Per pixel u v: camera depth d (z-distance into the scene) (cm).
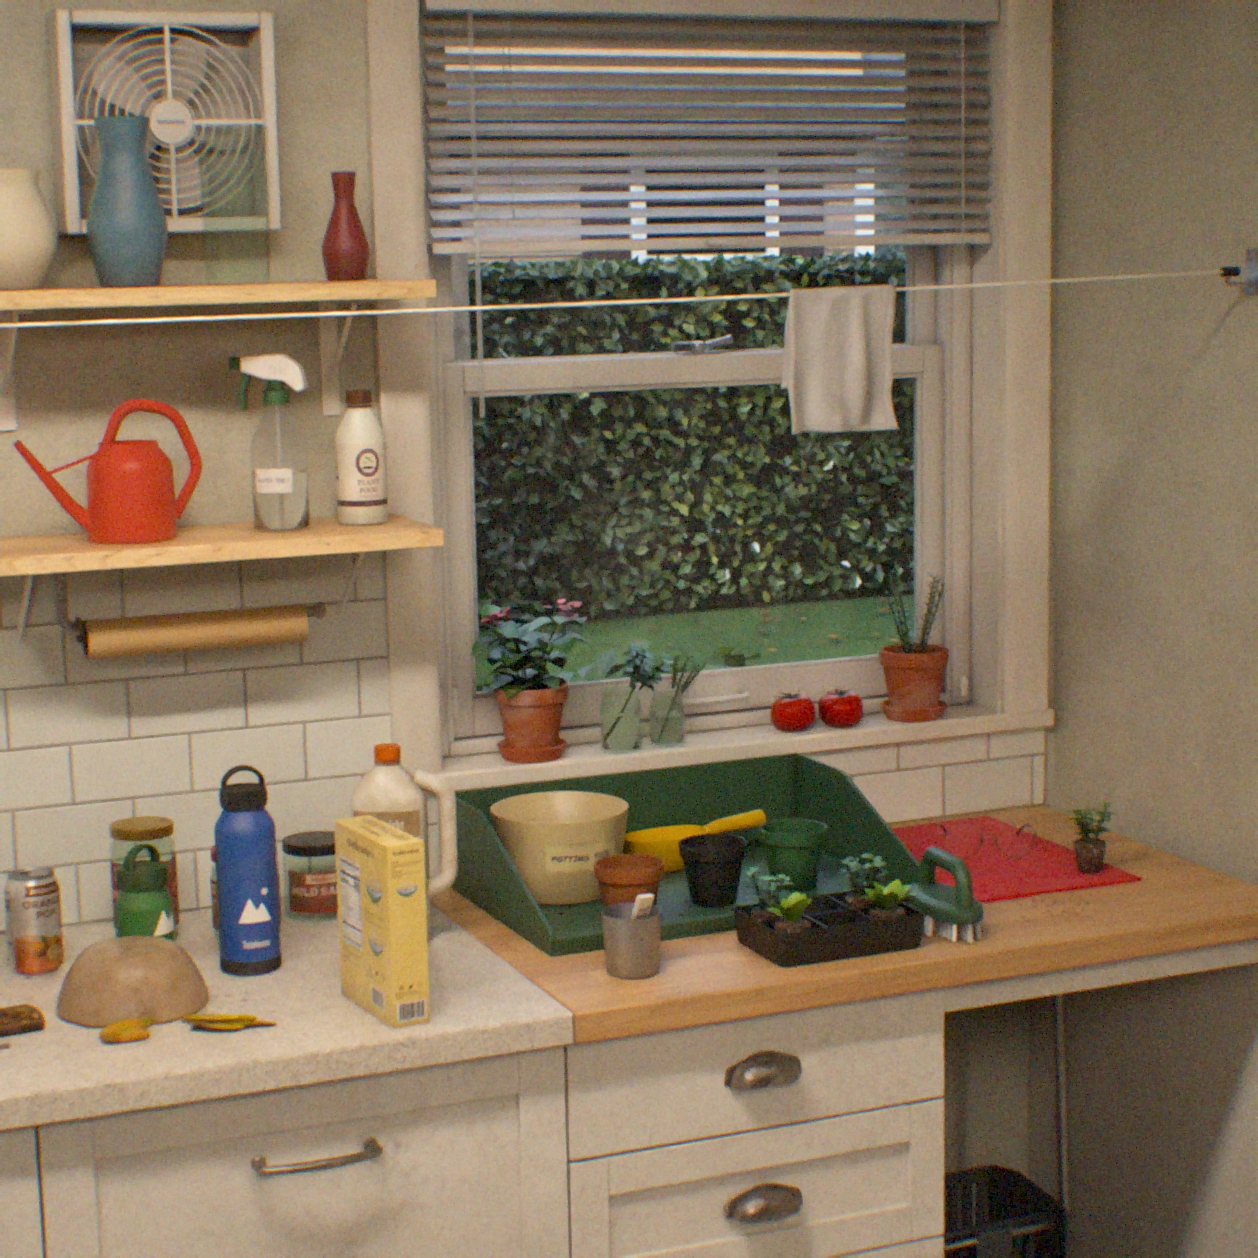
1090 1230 364.2
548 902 317.4
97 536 296.3
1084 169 350.9
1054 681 369.2
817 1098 292.2
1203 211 325.5
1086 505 357.3
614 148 330.8
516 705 334.2
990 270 358.0
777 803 349.2
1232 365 322.4
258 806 289.2
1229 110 318.6
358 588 323.4
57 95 294.9
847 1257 297.0
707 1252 289.2
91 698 311.6
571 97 327.6
